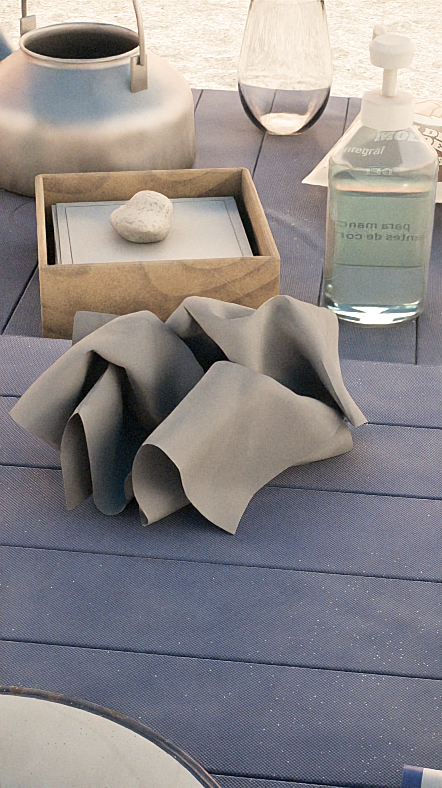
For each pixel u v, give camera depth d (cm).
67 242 114.2
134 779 61.5
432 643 72.0
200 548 78.2
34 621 72.9
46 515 80.5
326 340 85.2
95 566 76.7
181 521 80.2
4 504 81.3
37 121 127.6
